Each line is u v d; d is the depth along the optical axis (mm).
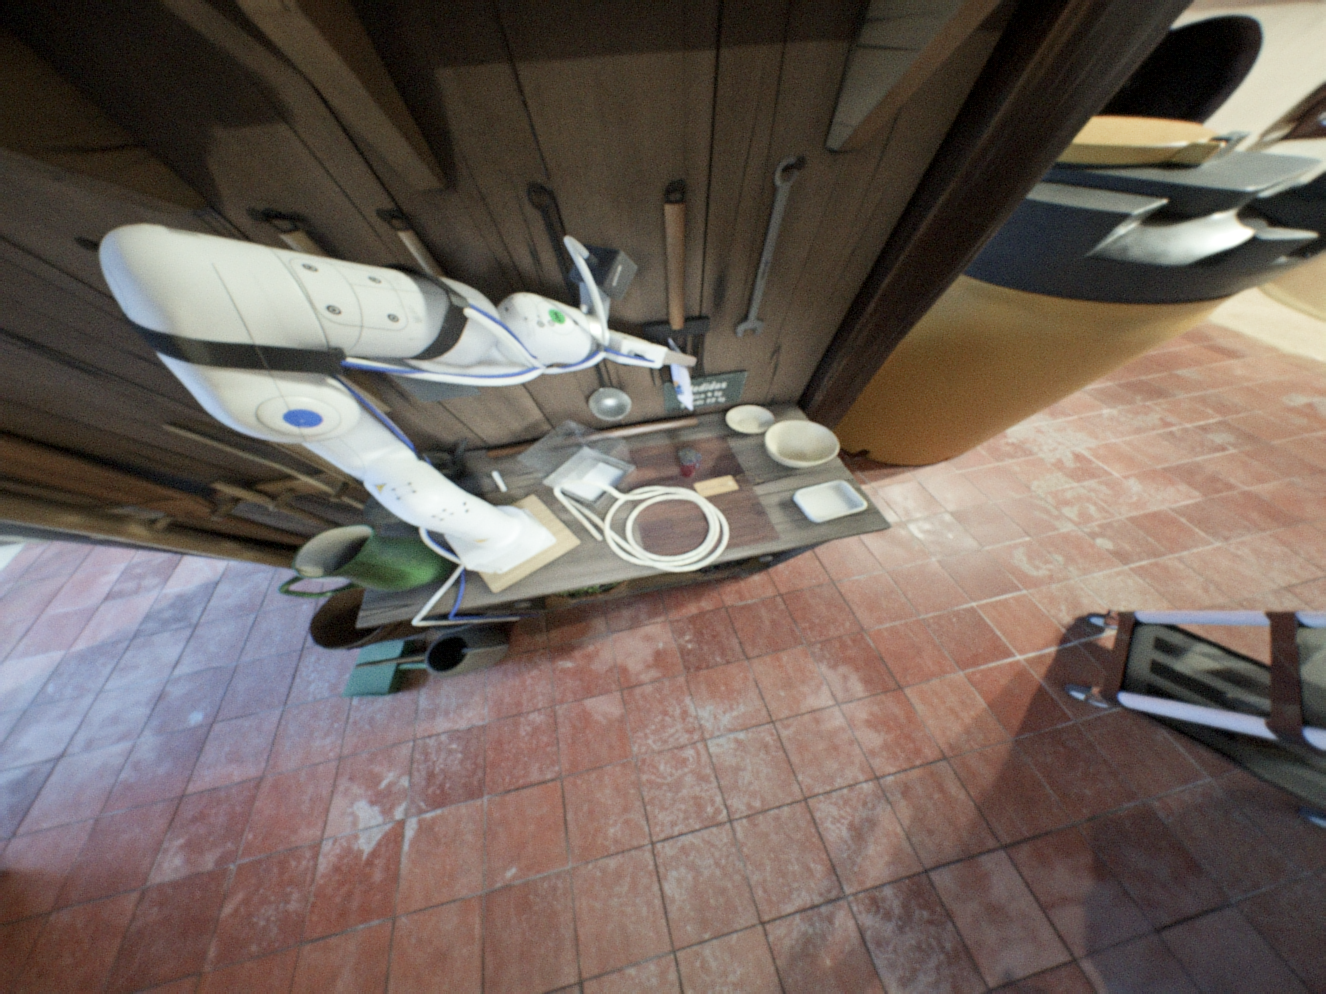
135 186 269
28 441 536
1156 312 832
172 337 175
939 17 241
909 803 954
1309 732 659
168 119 274
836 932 822
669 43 285
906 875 873
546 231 400
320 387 233
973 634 1209
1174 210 730
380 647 1258
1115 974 772
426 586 591
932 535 1447
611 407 712
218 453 655
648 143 343
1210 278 737
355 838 954
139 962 836
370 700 1157
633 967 803
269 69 261
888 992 769
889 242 497
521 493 707
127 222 327
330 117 289
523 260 426
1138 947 792
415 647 1255
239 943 848
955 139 383
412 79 278
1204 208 707
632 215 401
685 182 345
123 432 564
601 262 332
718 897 863
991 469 1646
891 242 494
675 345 584
